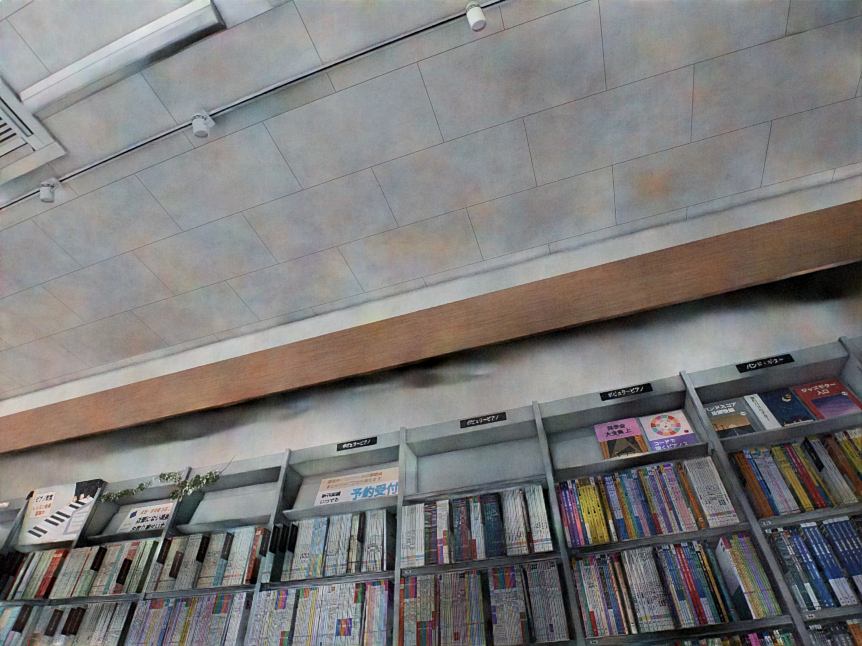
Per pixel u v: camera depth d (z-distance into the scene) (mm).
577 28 2184
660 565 1845
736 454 2030
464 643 1887
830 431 2153
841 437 1922
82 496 3277
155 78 2312
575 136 2578
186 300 3446
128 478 3568
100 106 2403
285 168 2695
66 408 3888
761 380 2313
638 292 2701
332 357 3198
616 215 2958
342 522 2449
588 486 2157
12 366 4000
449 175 2745
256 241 3068
